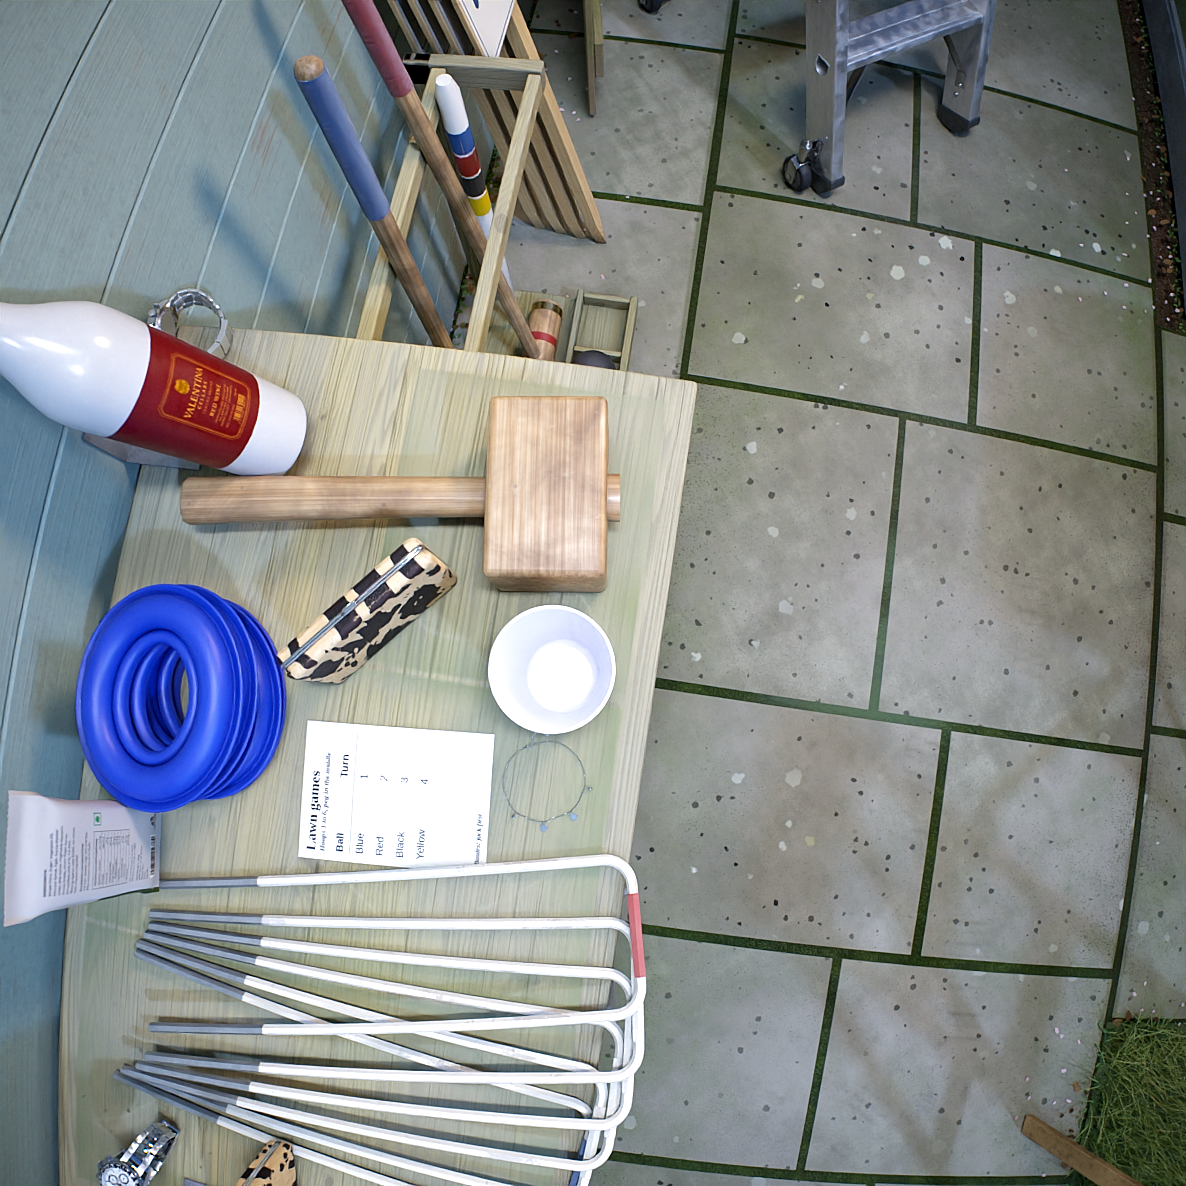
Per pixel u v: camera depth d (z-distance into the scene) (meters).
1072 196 1.498
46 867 0.386
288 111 0.701
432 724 0.560
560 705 0.557
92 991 0.535
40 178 0.413
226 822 0.551
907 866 1.354
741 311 1.456
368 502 0.530
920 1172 1.295
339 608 0.478
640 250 1.467
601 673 0.537
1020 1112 1.307
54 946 0.546
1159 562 1.417
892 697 1.384
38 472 0.479
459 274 1.434
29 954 0.514
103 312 0.406
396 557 0.482
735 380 1.441
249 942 0.535
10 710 0.482
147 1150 0.474
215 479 0.533
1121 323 1.468
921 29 1.216
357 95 0.842
